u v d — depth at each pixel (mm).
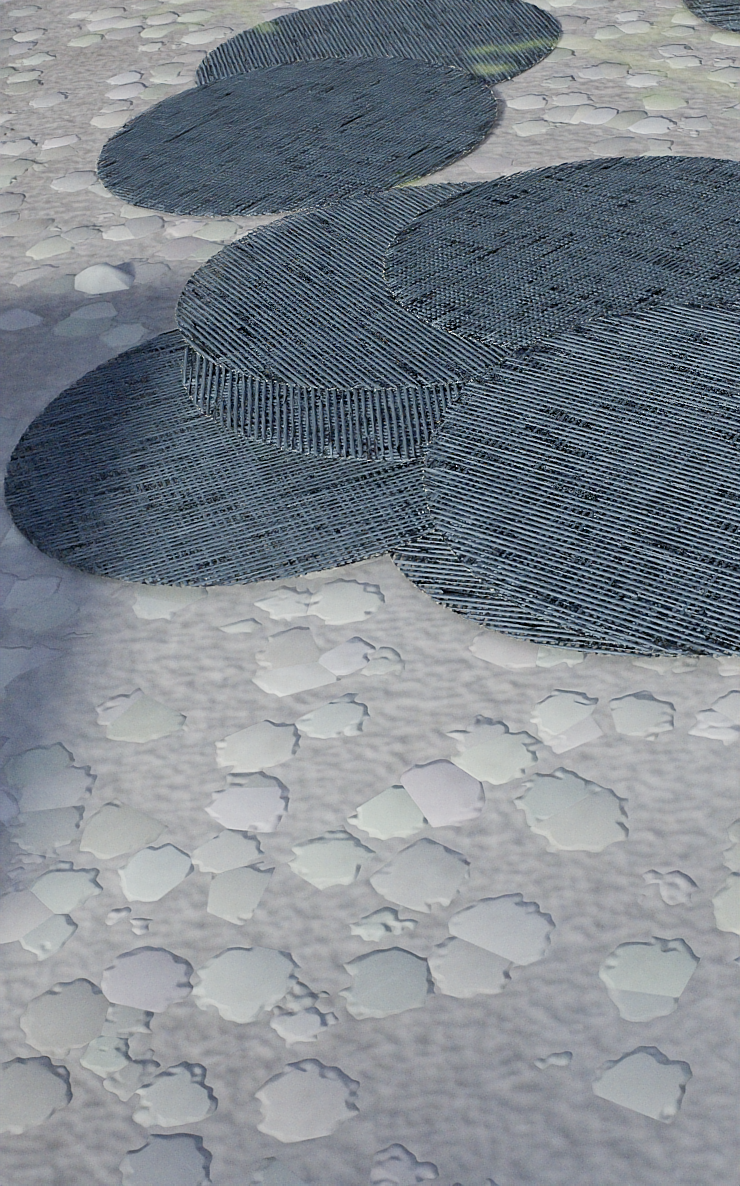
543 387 414
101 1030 290
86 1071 283
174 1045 285
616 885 301
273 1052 282
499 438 400
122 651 371
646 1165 254
